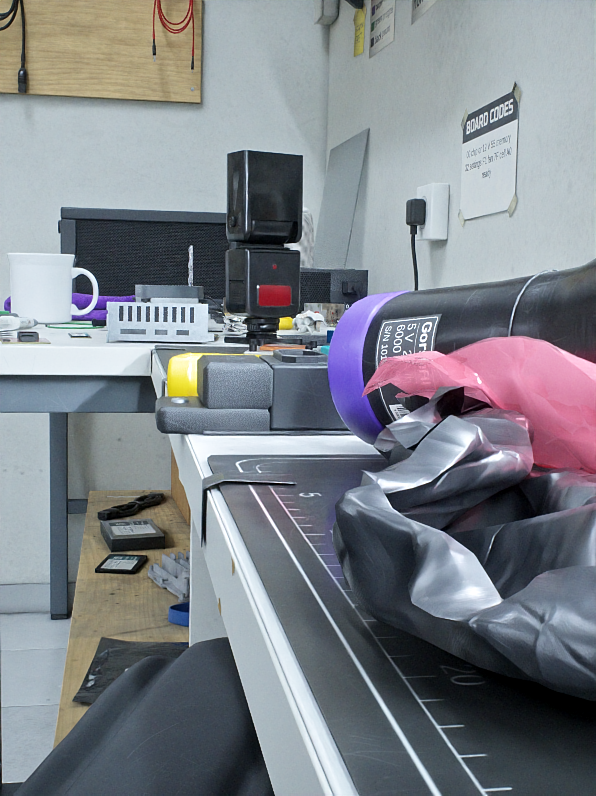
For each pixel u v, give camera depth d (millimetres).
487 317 348
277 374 458
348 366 390
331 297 1729
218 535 300
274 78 2434
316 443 443
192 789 333
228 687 415
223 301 1949
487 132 1380
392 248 1869
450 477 217
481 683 178
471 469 219
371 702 169
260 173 1035
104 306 1483
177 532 2069
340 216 2312
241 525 286
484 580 163
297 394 461
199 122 2417
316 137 2468
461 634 161
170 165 2417
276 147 2454
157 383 796
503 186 1322
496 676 181
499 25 1343
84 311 1404
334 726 160
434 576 160
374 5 2002
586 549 169
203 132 2421
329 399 463
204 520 350
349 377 390
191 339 1052
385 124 1921
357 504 177
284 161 1048
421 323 369
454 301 366
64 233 1954
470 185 1447
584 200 1095
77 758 368
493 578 191
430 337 363
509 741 156
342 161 2293
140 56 2359
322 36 2441
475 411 294
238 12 2402
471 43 1451
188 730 375
